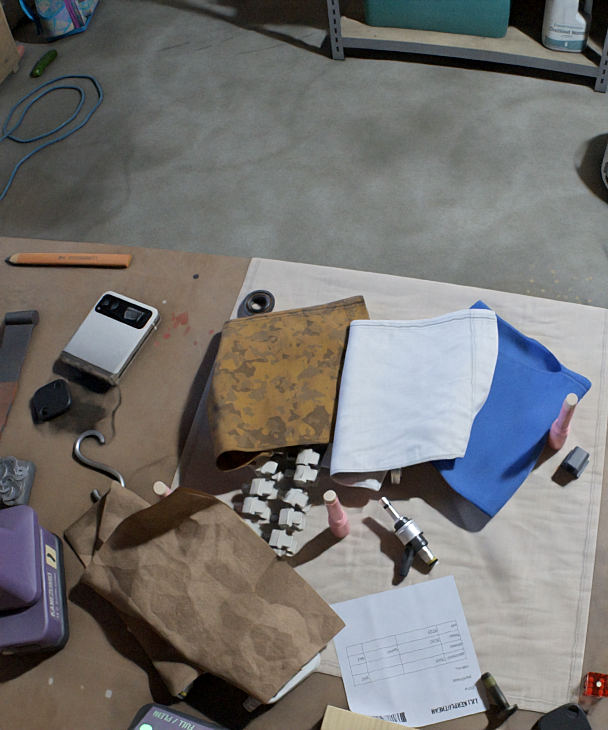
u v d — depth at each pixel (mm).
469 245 1912
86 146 2110
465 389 664
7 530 558
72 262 769
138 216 1969
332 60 2258
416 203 1975
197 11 2428
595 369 714
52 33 2334
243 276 763
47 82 2269
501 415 683
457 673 592
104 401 700
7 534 553
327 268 763
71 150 2105
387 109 2145
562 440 658
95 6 2481
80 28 2391
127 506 629
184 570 595
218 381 654
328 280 757
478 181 2012
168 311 745
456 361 681
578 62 2114
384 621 610
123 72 2275
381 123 2117
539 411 672
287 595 583
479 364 681
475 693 585
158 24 2403
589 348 724
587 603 617
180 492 572
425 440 642
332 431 666
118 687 584
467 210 1965
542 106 2157
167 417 693
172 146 2091
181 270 768
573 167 2041
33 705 574
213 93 2197
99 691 582
